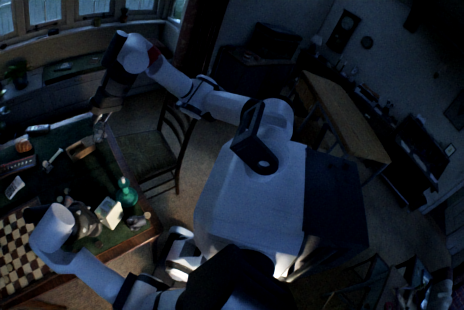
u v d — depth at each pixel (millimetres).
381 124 2585
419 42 2032
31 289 429
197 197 1766
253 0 1913
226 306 186
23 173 685
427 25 1821
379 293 873
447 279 1189
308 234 287
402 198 2587
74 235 379
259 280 273
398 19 2119
